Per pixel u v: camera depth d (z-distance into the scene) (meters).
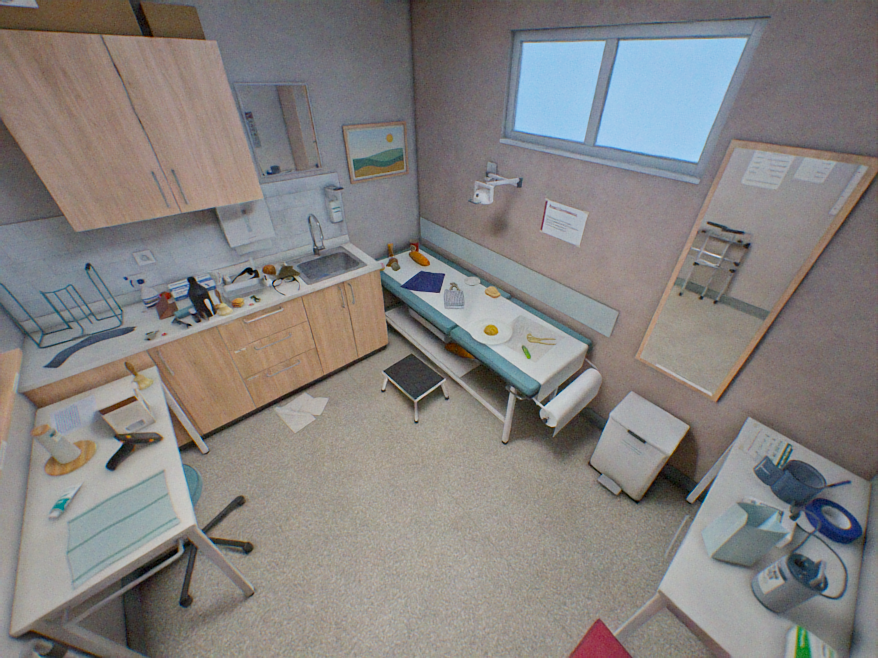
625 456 2.002
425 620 1.620
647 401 2.048
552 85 1.910
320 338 2.546
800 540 1.248
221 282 2.319
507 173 2.296
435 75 2.452
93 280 1.776
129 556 1.158
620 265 1.942
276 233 2.472
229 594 1.680
